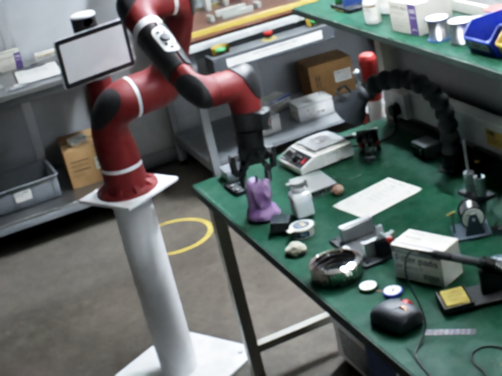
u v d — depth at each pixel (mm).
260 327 3615
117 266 4322
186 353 3344
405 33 2573
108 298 4040
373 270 2334
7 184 4910
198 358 3453
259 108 2646
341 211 2686
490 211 2515
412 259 2228
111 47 3080
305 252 2490
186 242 4444
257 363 3228
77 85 3021
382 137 3163
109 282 4182
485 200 2578
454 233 2425
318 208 2732
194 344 3551
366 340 2062
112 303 3991
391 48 3293
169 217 4750
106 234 4682
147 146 5419
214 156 4802
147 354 3534
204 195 2969
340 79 5506
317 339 3466
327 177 2870
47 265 4451
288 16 4840
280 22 4787
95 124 3033
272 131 5097
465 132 2850
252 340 3203
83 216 4948
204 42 4650
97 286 4163
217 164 4817
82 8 5115
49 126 5147
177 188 5094
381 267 2341
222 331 3633
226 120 5444
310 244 2528
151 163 5440
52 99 5129
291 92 5760
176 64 2584
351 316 2150
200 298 3911
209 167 4894
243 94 2603
